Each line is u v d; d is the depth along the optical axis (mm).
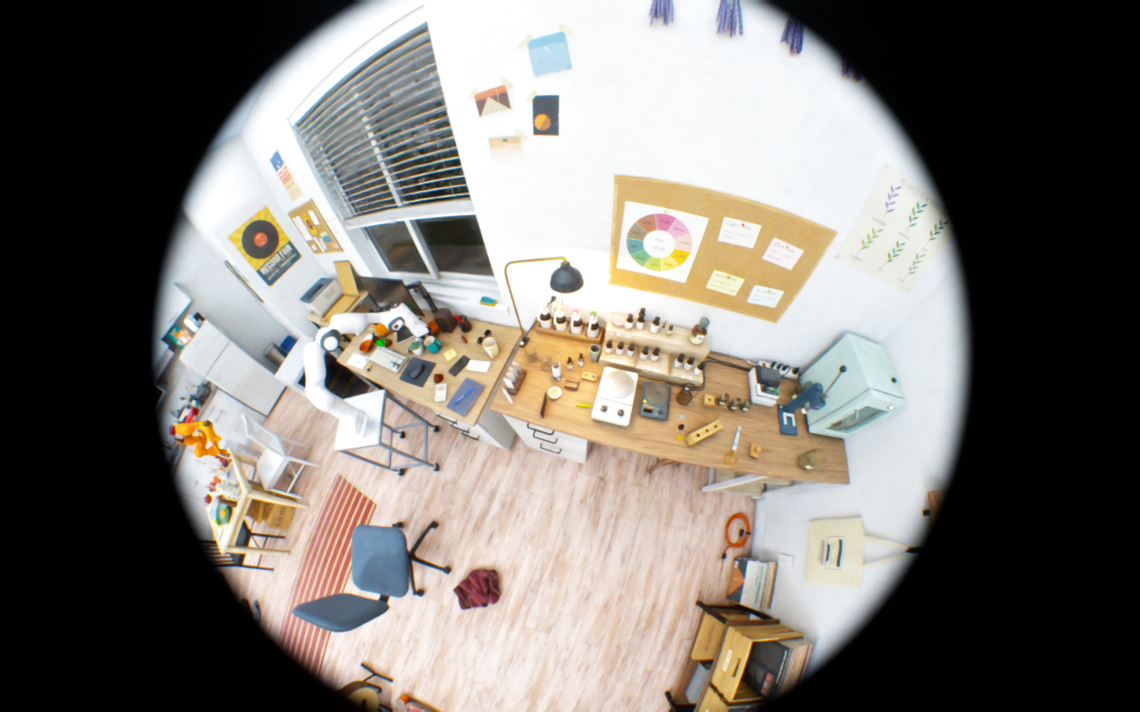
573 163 701
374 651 769
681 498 1503
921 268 344
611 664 838
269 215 1127
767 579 841
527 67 454
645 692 664
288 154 763
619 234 866
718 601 1004
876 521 426
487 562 1323
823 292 681
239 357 1590
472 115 612
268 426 1951
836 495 715
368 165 855
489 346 1482
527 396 1115
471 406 1268
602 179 721
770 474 782
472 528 1471
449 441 1888
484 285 1528
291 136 657
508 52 417
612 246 919
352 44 325
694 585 1113
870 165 284
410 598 1108
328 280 1721
